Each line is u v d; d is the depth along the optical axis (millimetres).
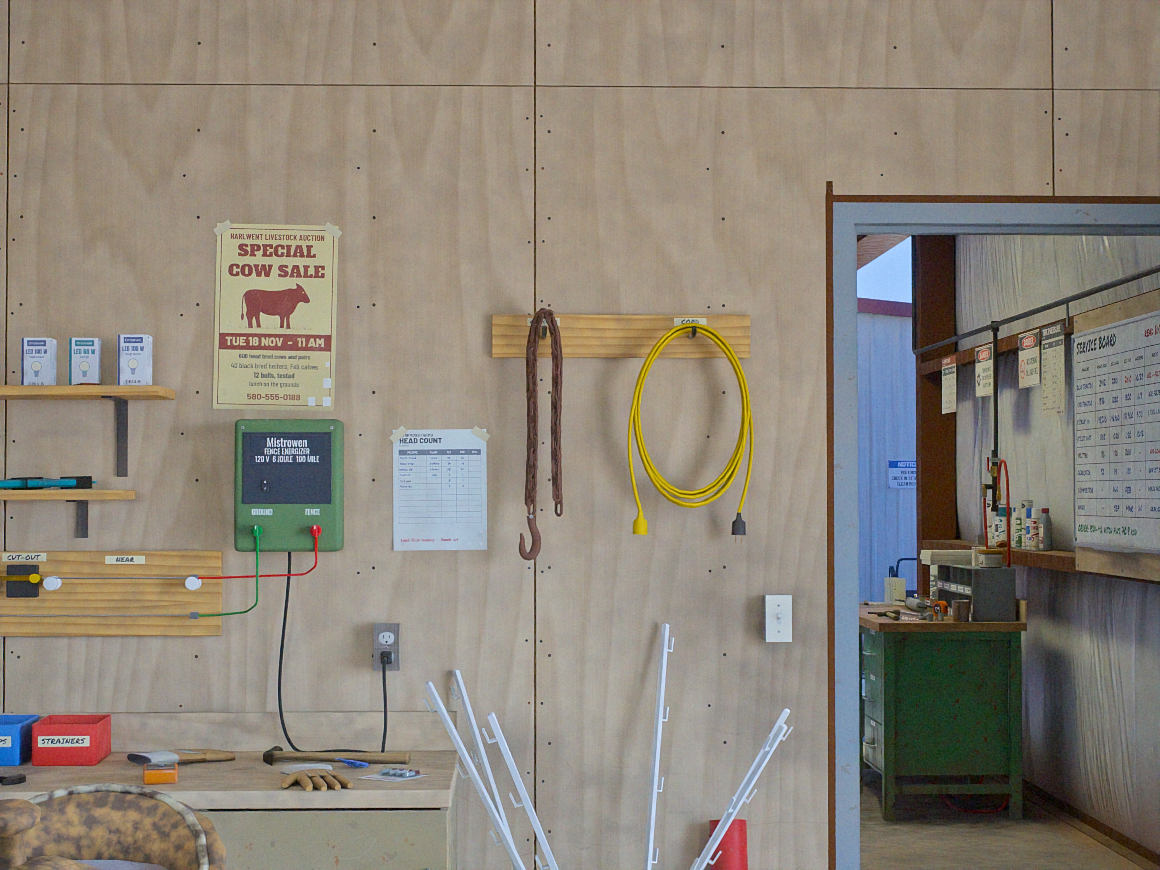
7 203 4592
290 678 4570
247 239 4594
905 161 4651
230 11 4608
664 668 4557
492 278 4611
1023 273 9919
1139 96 4674
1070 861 8007
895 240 13430
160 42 4601
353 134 4610
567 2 4635
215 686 4563
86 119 4590
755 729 4602
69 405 4570
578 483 4604
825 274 4637
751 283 4631
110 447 4571
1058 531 9334
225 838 3942
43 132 4586
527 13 4631
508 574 4593
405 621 4582
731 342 4603
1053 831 8719
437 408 4598
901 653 9078
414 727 4552
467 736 4579
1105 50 4675
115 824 2621
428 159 4614
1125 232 4711
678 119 4636
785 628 4563
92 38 4596
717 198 4634
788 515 4619
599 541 4602
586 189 4624
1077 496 8169
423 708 4578
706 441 4617
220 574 4551
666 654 4566
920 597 10675
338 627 4577
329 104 4610
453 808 4288
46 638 4554
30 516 4560
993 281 10521
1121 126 4671
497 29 4628
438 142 4616
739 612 4608
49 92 4589
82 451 4568
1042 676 9541
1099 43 4675
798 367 4629
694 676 4601
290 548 4468
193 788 3976
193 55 4603
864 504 16795
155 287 4585
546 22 4632
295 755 4355
